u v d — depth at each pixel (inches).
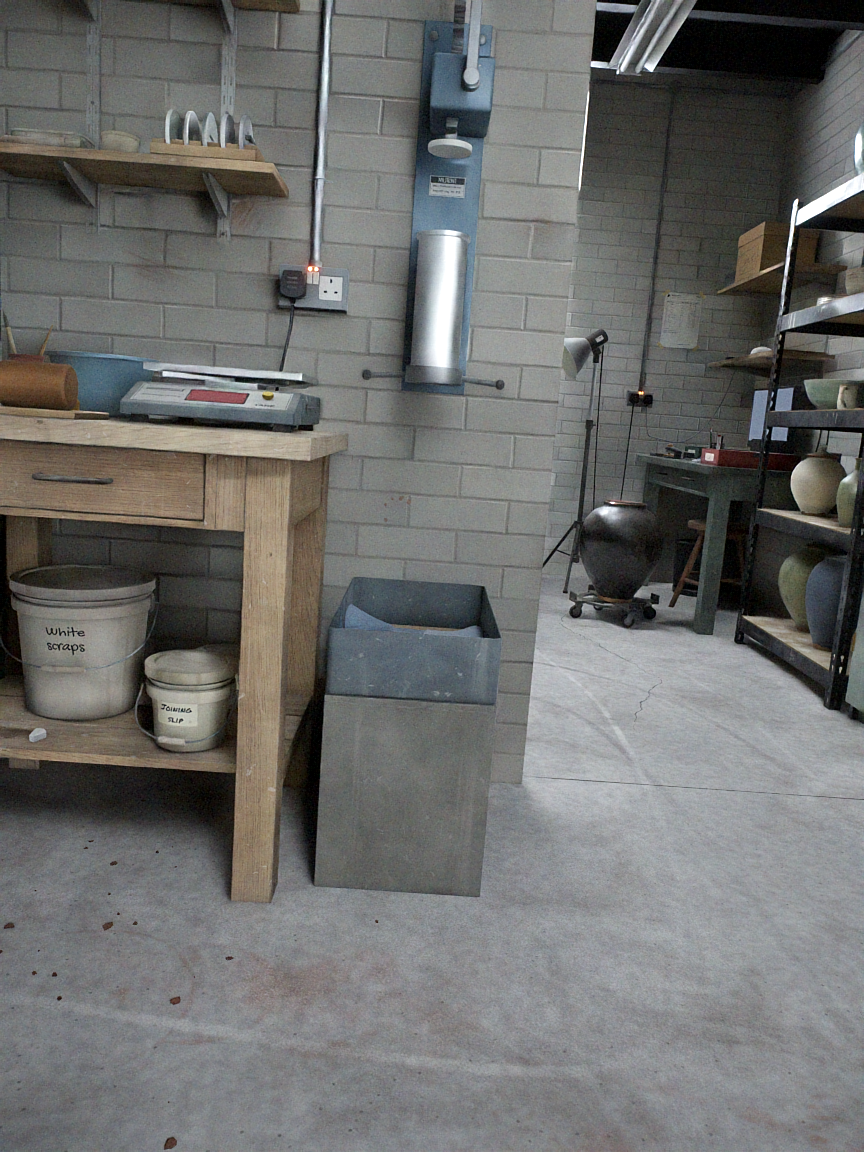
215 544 78.05
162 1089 42.40
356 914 58.51
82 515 54.65
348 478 77.05
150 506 54.55
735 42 168.84
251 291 74.34
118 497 54.46
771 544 179.29
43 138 66.43
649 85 183.65
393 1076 44.33
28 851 63.46
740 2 146.10
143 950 53.01
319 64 71.30
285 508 54.42
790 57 169.30
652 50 144.02
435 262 67.99
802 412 127.41
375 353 75.22
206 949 53.56
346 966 52.91
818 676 116.49
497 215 73.30
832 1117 43.76
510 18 70.72
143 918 56.29
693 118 185.66
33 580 65.76
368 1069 44.68
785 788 85.61
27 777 75.64
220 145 67.09
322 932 56.20
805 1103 44.56
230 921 56.66
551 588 184.86
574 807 77.72
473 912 59.79
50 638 64.22
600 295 191.83
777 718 107.53
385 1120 41.52
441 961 54.09
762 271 162.99
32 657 65.21
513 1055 46.44
